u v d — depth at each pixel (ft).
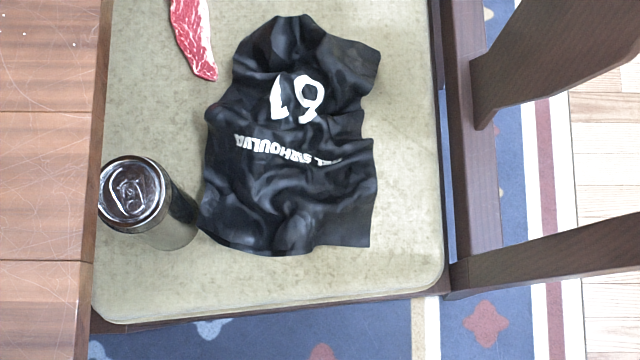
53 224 1.443
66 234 1.439
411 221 2.417
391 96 2.511
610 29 1.581
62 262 1.427
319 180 2.430
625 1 1.523
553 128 4.080
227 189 2.427
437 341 3.822
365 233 2.398
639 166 4.053
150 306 2.360
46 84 1.507
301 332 3.828
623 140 4.085
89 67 1.516
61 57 1.520
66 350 1.390
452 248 3.929
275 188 2.392
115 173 1.886
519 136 4.068
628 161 4.059
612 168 4.050
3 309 1.406
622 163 4.056
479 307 3.861
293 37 2.481
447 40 2.584
